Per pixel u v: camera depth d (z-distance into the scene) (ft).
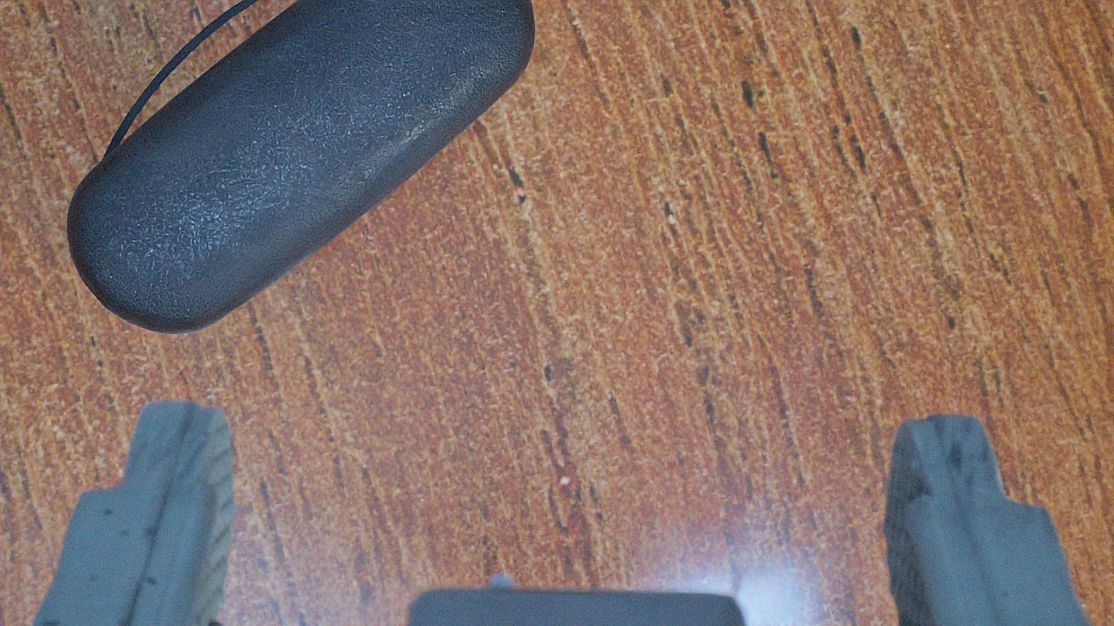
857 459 2.069
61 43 2.103
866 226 2.098
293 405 2.063
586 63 2.113
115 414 2.058
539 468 2.061
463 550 2.049
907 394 2.078
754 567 2.054
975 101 2.117
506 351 2.075
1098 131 2.115
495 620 0.614
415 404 2.066
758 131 2.108
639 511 2.058
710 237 2.093
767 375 2.077
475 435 2.064
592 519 2.056
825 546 2.058
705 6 2.123
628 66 2.113
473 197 2.093
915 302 2.090
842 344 2.083
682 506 2.059
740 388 2.075
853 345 2.083
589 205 2.095
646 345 2.079
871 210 2.101
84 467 2.051
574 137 2.103
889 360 2.082
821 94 2.114
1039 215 2.104
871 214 2.100
